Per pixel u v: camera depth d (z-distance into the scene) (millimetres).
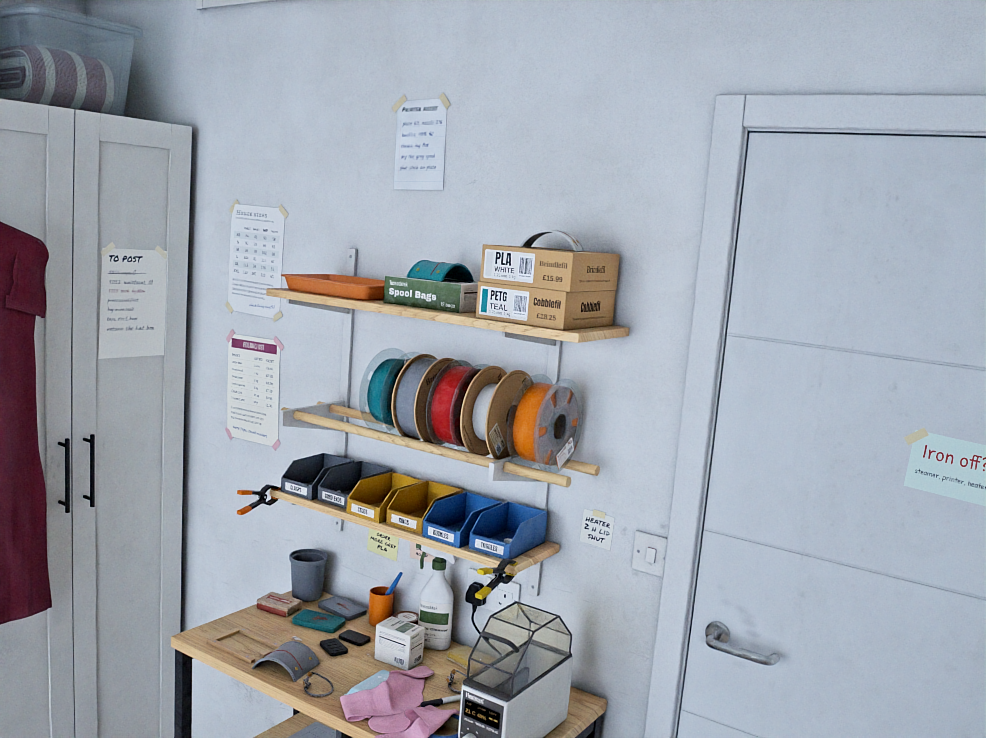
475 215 2097
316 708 1872
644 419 1907
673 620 1890
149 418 2607
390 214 2235
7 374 2155
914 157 1576
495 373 1980
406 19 2157
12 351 2156
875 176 1615
